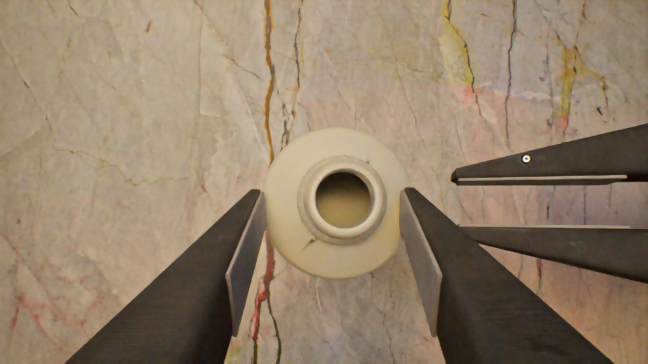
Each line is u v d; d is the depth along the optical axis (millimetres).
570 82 457
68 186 450
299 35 465
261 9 468
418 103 456
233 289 107
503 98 456
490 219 444
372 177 130
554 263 439
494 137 452
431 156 451
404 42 463
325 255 154
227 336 104
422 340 432
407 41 463
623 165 149
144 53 464
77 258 443
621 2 466
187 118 457
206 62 463
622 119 453
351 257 155
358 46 463
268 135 454
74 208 448
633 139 149
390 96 457
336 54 462
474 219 444
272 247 442
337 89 459
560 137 452
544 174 156
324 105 457
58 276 441
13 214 448
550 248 152
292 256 161
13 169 453
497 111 455
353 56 462
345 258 155
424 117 455
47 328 436
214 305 94
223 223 129
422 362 430
